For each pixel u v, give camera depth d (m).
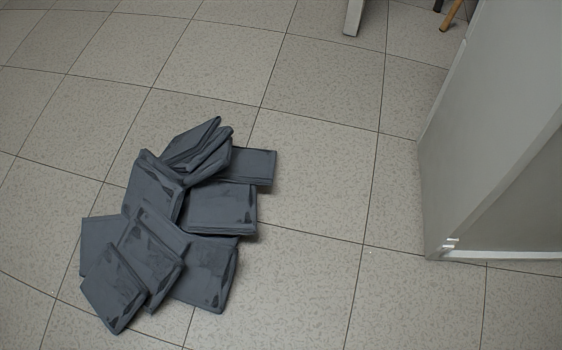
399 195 1.009
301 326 0.834
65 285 0.851
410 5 1.442
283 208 0.983
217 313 0.829
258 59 1.243
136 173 0.879
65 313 0.815
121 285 0.788
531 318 0.826
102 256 0.816
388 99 1.175
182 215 0.915
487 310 0.846
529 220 0.747
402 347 0.807
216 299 0.826
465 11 1.458
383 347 0.809
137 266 0.811
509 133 0.577
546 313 0.830
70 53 1.260
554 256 0.888
